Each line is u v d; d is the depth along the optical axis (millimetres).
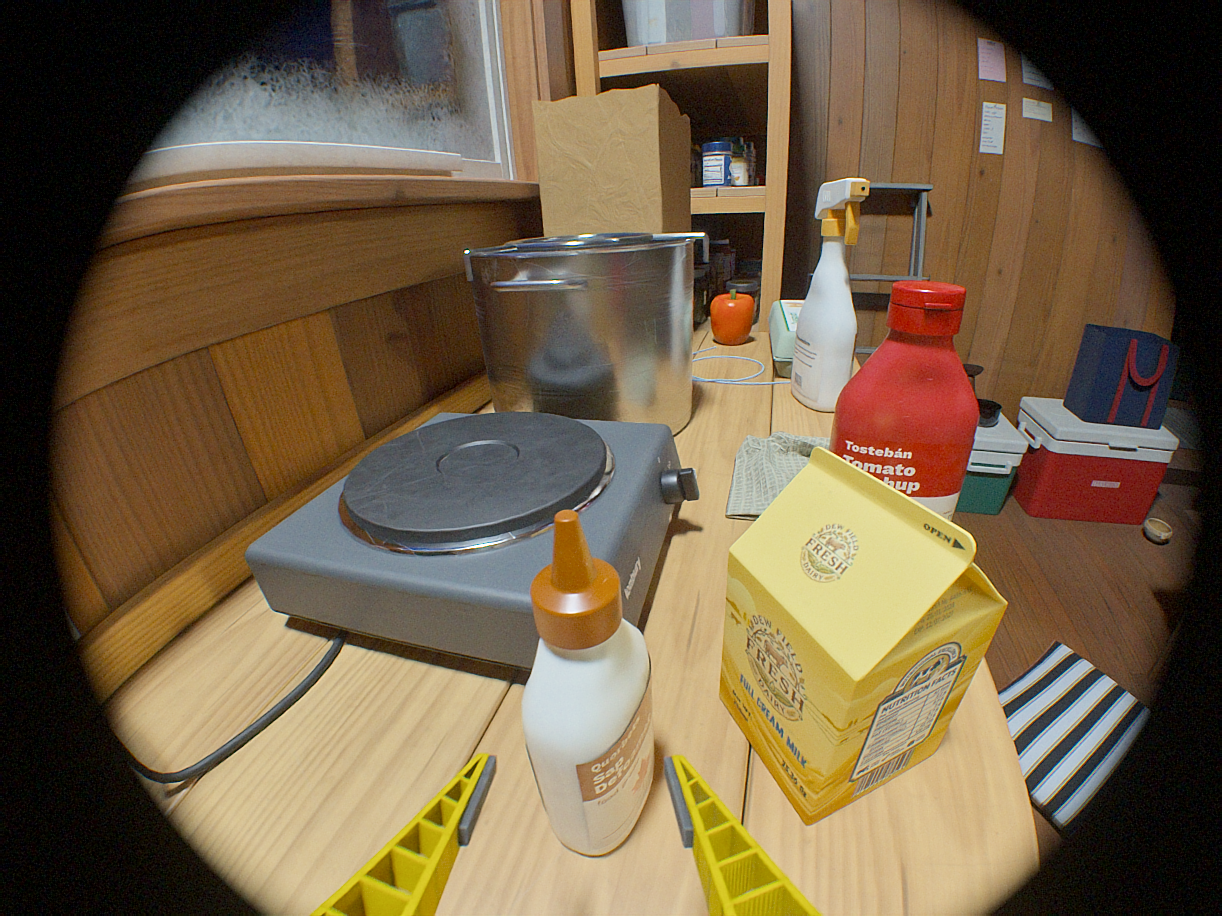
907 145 1745
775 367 798
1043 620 1376
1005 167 1674
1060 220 1694
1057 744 912
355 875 72
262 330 390
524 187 679
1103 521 1766
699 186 1723
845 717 165
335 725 259
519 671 297
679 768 119
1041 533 1751
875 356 285
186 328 313
